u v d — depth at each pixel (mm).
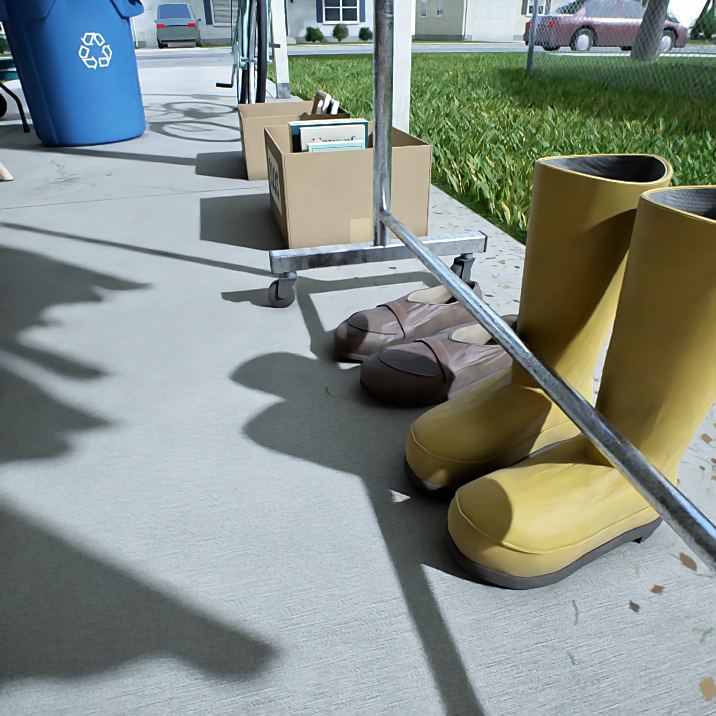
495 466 574
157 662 434
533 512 466
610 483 467
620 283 505
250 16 2574
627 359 421
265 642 449
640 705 400
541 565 471
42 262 1210
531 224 507
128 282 1103
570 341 536
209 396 756
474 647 443
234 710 403
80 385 782
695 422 433
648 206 373
